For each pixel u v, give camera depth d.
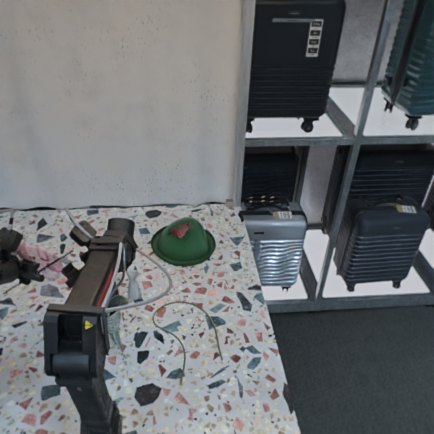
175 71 1.449
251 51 1.391
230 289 1.374
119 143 1.579
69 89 1.459
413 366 2.175
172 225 1.482
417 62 1.640
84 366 0.667
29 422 1.003
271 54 1.542
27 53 1.363
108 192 1.713
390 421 1.934
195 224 1.445
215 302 1.327
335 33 1.514
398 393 2.049
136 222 1.660
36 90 1.435
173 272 1.433
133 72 1.436
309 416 1.944
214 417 1.023
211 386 1.090
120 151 1.599
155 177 1.693
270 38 1.509
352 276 2.275
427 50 1.588
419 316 2.450
